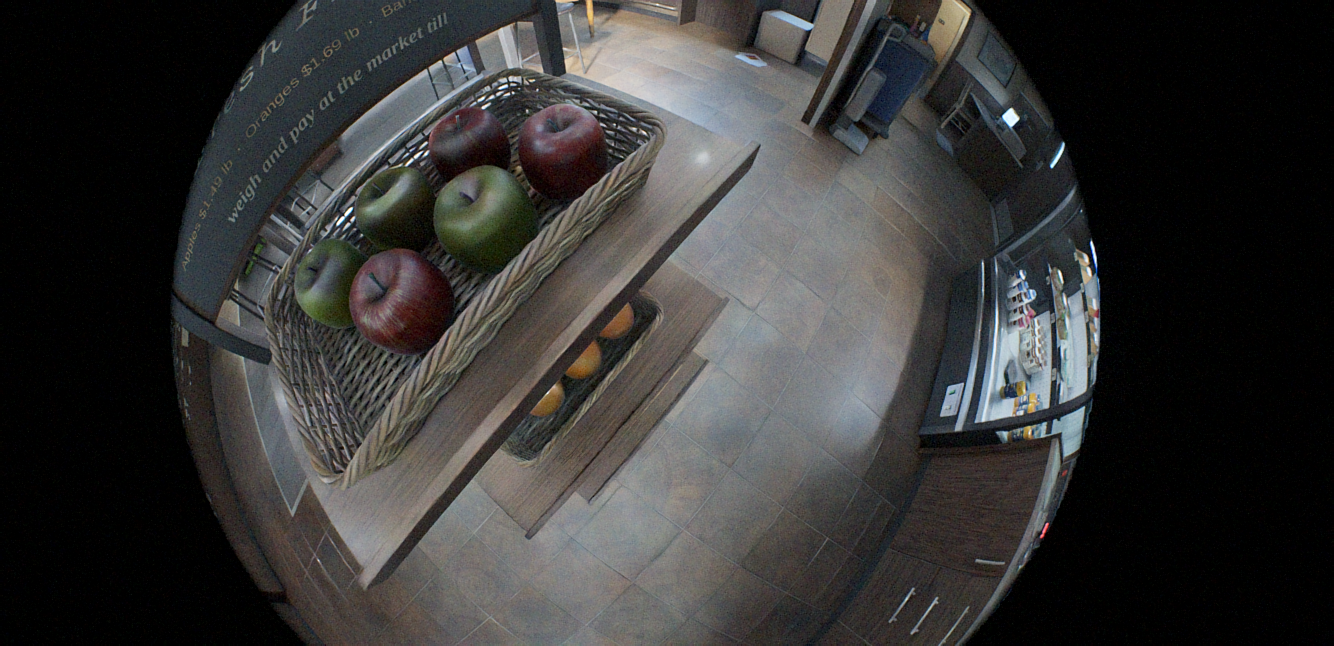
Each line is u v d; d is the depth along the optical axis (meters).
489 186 0.173
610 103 0.221
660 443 1.170
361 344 0.205
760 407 1.217
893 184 1.725
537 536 1.028
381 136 1.887
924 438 1.072
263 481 0.898
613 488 1.107
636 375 0.527
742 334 1.323
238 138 0.066
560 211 0.247
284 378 0.137
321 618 0.580
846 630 0.667
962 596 0.309
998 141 1.329
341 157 1.847
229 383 1.088
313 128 0.142
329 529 0.907
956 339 1.170
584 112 0.201
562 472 0.470
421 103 2.021
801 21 1.965
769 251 1.469
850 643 0.583
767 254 1.463
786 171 1.677
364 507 0.165
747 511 1.071
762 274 1.424
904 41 1.069
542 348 0.214
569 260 0.238
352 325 0.199
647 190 0.263
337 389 0.188
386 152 0.209
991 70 1.087
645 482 1.117
